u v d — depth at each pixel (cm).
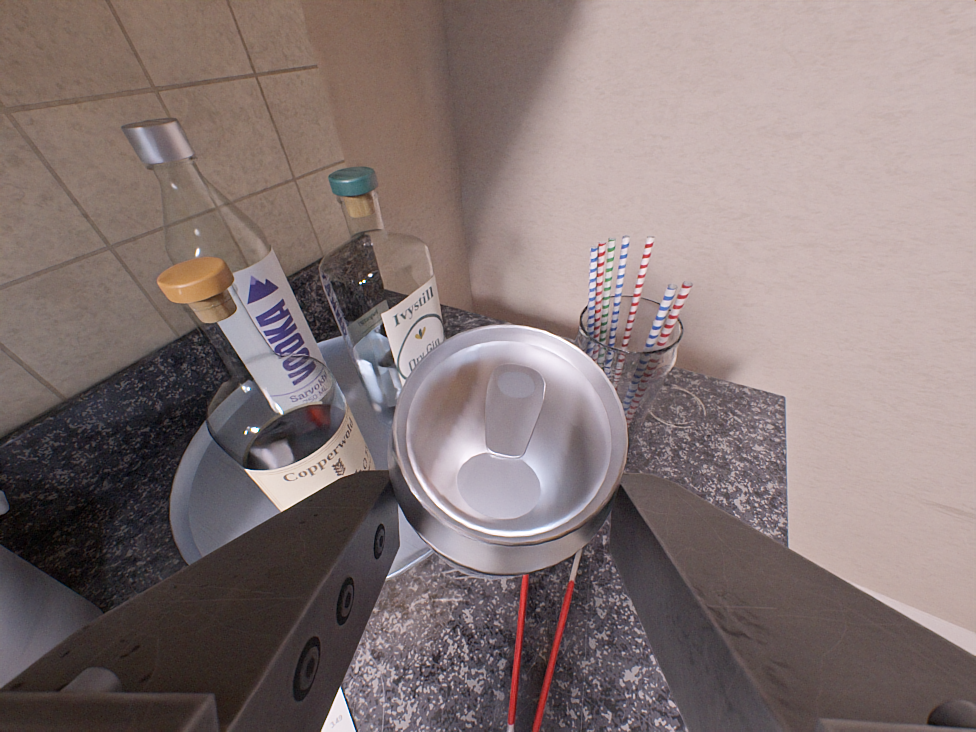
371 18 53.5
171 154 27.0
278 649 5.4
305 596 6.4
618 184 67.7
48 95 30.1
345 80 52.7
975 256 51.6
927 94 45.3
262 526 8.5
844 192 54.0
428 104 67.8
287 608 6.2
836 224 56.5
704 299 72.6
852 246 57.2
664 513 8.8
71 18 30.1
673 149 60.6
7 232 30.3
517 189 77.5
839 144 51.3
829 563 97.9
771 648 5.4
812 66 48.3
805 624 5.8
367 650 28.4
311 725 6.3
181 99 37.2
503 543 7.8
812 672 5.0
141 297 38.9
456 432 9.4
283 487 28.5
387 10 55.3
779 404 43.1
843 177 53.1
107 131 33.5
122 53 33.0
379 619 29.8
